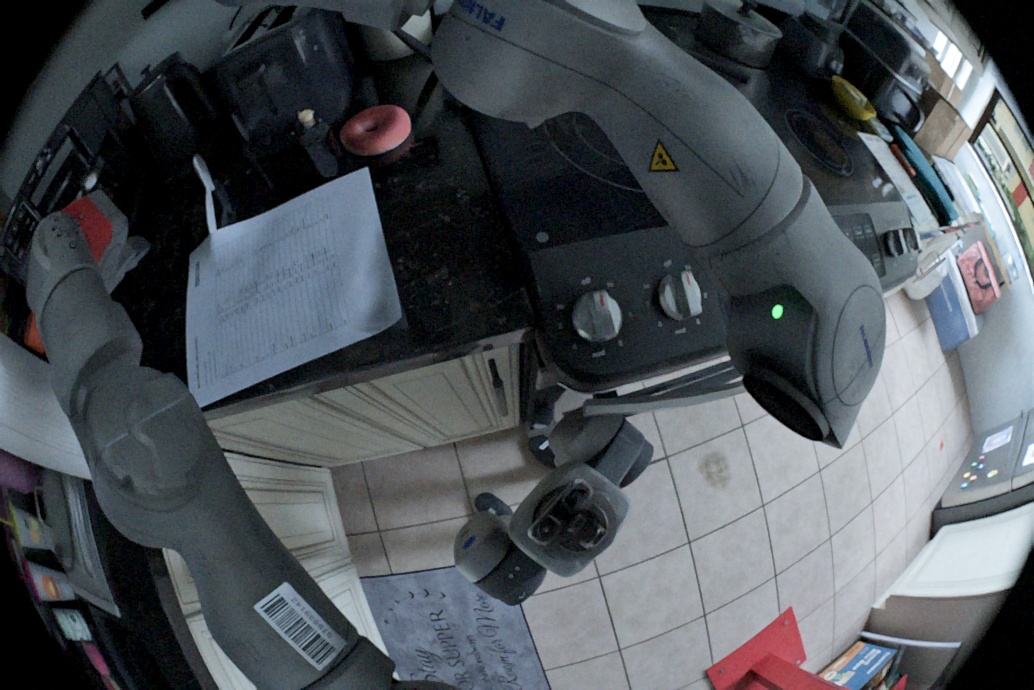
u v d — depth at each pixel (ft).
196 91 1.121
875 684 1.386
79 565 0.636
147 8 0.552
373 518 3.744
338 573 2.799
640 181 0.487
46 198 0.614
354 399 1.654
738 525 3.653
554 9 0.280
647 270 1.269
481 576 1.555
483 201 1.351
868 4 1.255
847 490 3.662
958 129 1.337
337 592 2.637
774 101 1.636
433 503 3.814
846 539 3.426
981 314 3.223
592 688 3.049
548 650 3.257
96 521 0.874
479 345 1.239
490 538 1.651
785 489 3.751
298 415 1.713
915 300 4.445
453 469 3.931
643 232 1.271
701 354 1.282
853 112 1.657
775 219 0.387
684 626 3.280
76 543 0.706
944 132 1.447
